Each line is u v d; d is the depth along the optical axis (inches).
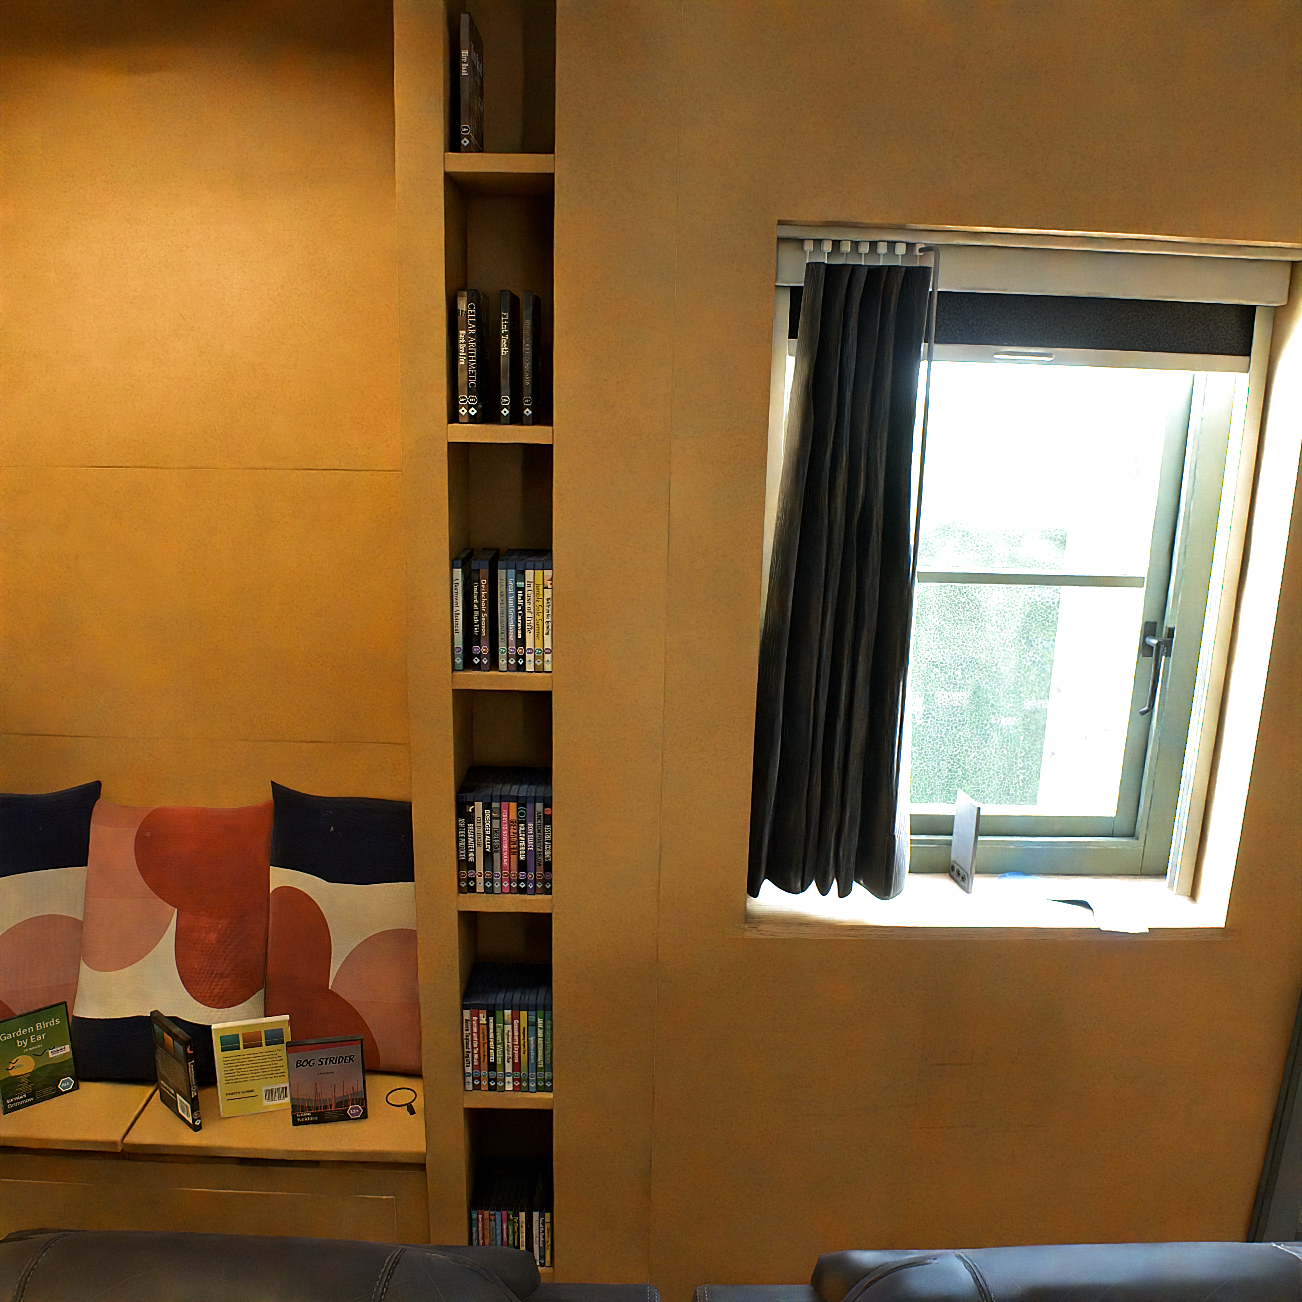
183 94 74.79
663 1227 74.93
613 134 58.28
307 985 82.10
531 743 74.69
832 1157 73.66
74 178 76.03
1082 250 62.44
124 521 81.90
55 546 82.30
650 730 66.28
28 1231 43.11
